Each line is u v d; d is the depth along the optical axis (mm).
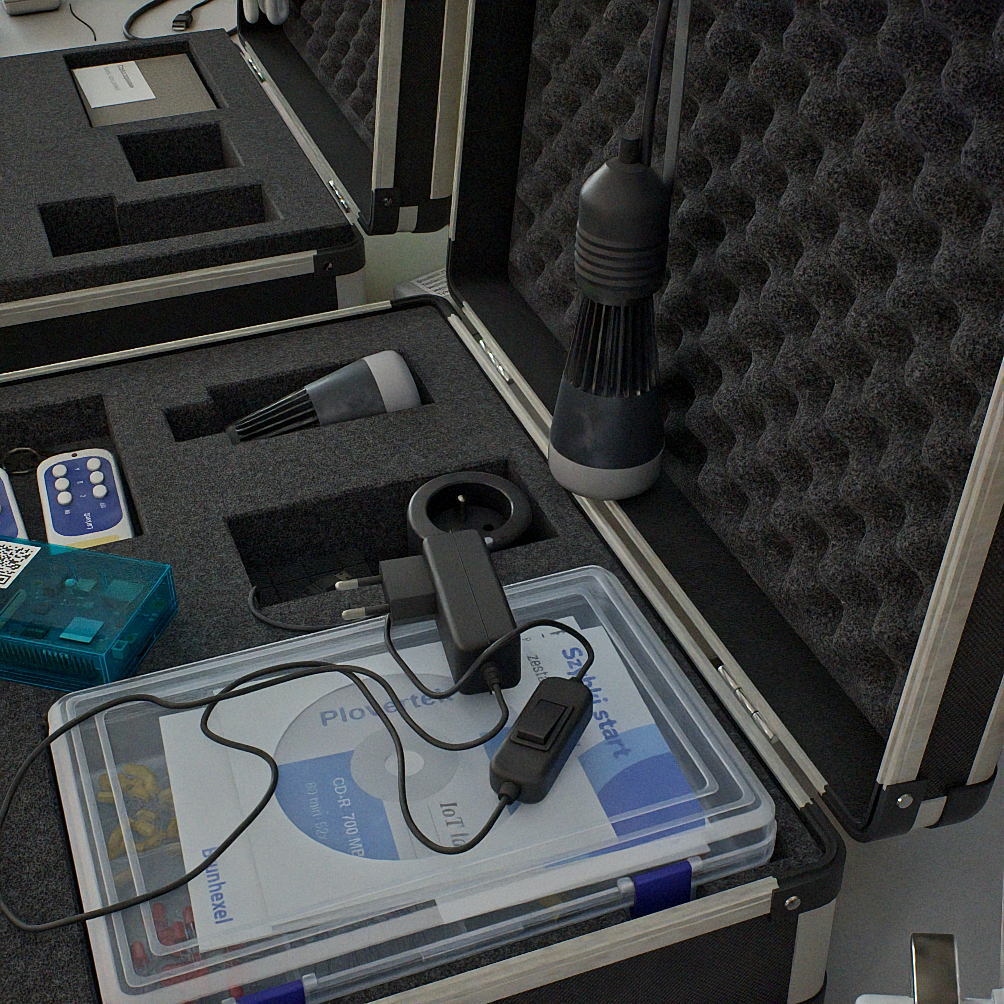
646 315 684
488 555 645
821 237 618
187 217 1008
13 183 1016
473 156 871
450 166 958
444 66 919
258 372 853
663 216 657
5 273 915
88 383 847
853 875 682
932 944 469
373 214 954
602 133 790
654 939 545
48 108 1119
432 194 961
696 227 700
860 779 587
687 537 711
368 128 1056
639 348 688
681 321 725
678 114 647
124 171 1029
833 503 624
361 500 767
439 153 948
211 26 1581
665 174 669
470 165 873
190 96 1154
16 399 835
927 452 551
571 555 717
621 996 558
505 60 847
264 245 950
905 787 546
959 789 559
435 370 851
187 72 1194
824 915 574
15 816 593
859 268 589
